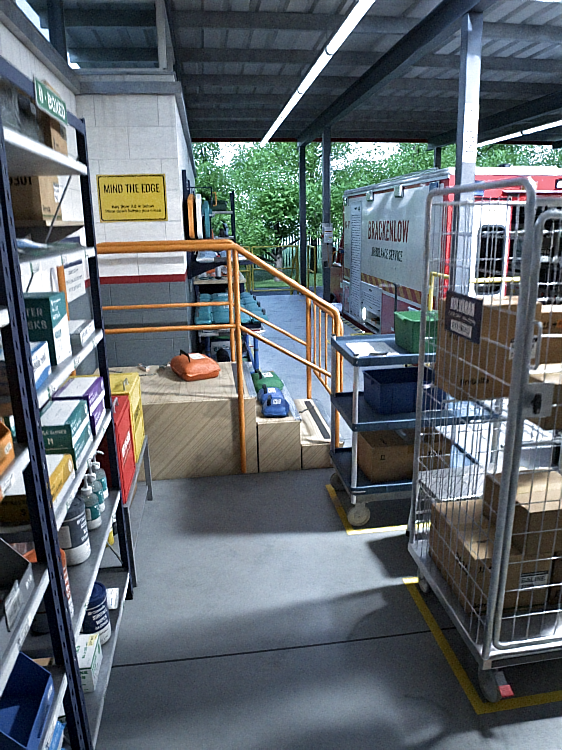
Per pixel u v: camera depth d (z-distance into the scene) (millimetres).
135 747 1662
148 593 2390
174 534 2851
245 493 3276
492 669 1781
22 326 1166
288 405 3676
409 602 2303
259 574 2513
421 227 5915
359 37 5694
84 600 1561
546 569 1896
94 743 1537
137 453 2806
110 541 2566
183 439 3416
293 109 9366
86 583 1636
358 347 2915
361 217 8174
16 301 1149
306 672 1949
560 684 1857
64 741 1523
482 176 5193
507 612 1925
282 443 3512
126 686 1895
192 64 6574
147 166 4023
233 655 2034
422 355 2148
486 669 1733
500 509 1585
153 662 2003
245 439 3471
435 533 2199
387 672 1939
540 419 1675
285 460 3545
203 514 3046
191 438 3421
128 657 2027
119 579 2264
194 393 3507
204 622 2209
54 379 1396
